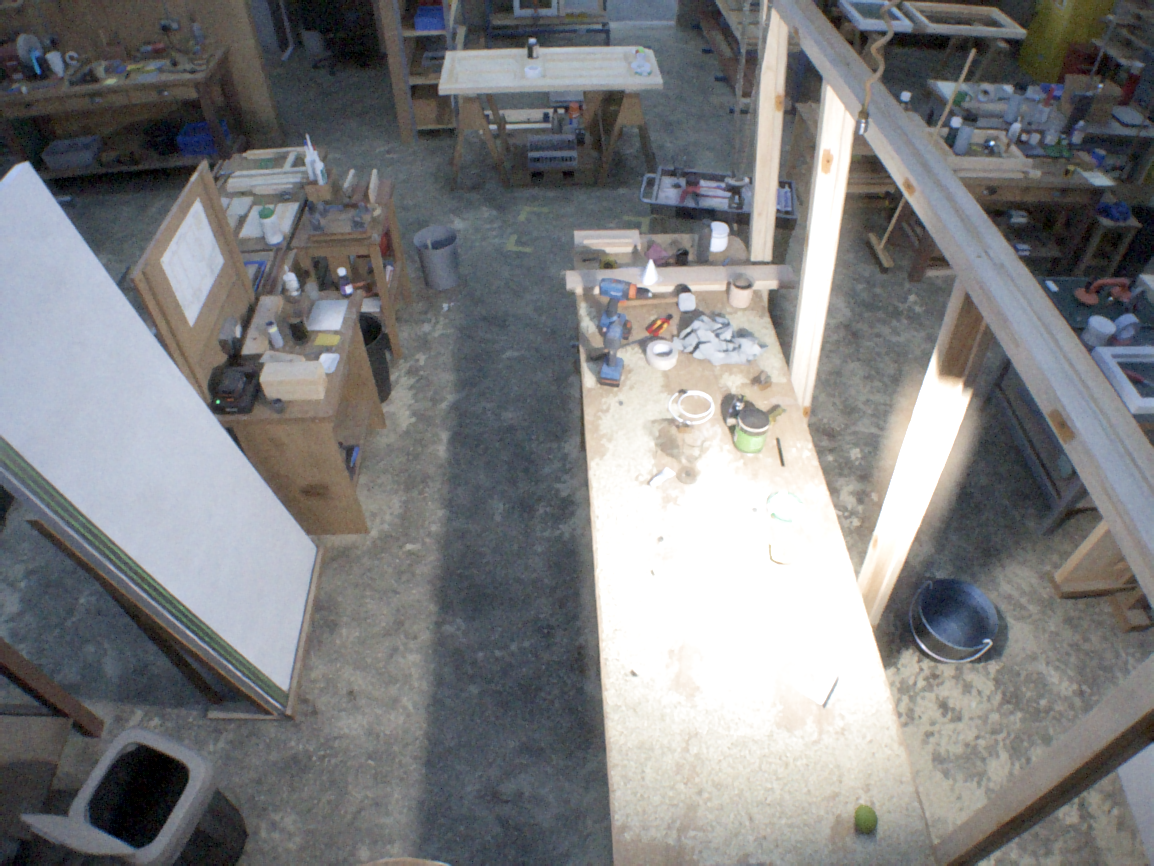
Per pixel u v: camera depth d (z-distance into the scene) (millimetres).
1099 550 2871
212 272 2835
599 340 2996
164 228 2465
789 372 2854
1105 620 3067
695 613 2184
